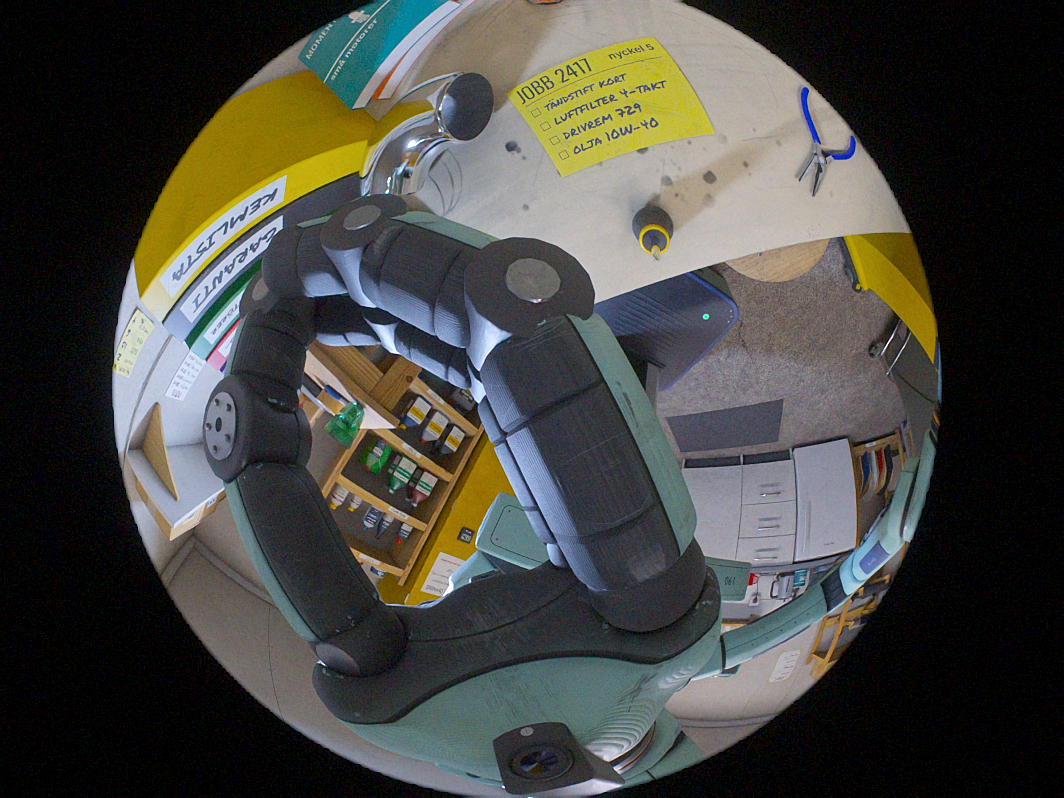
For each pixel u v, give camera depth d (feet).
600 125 0.414
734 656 0.483
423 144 0.436
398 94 0.388
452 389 6.024
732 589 0.776
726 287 2.042
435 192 0.743
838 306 1.471
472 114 0.454
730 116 0.217
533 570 0.208
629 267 0.745
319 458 3.965
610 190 0.570
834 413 2.453
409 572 3.852
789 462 3.532
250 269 0.513
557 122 0.442
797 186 0.242
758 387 3.251
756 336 2.682
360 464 4.613
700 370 3.650
